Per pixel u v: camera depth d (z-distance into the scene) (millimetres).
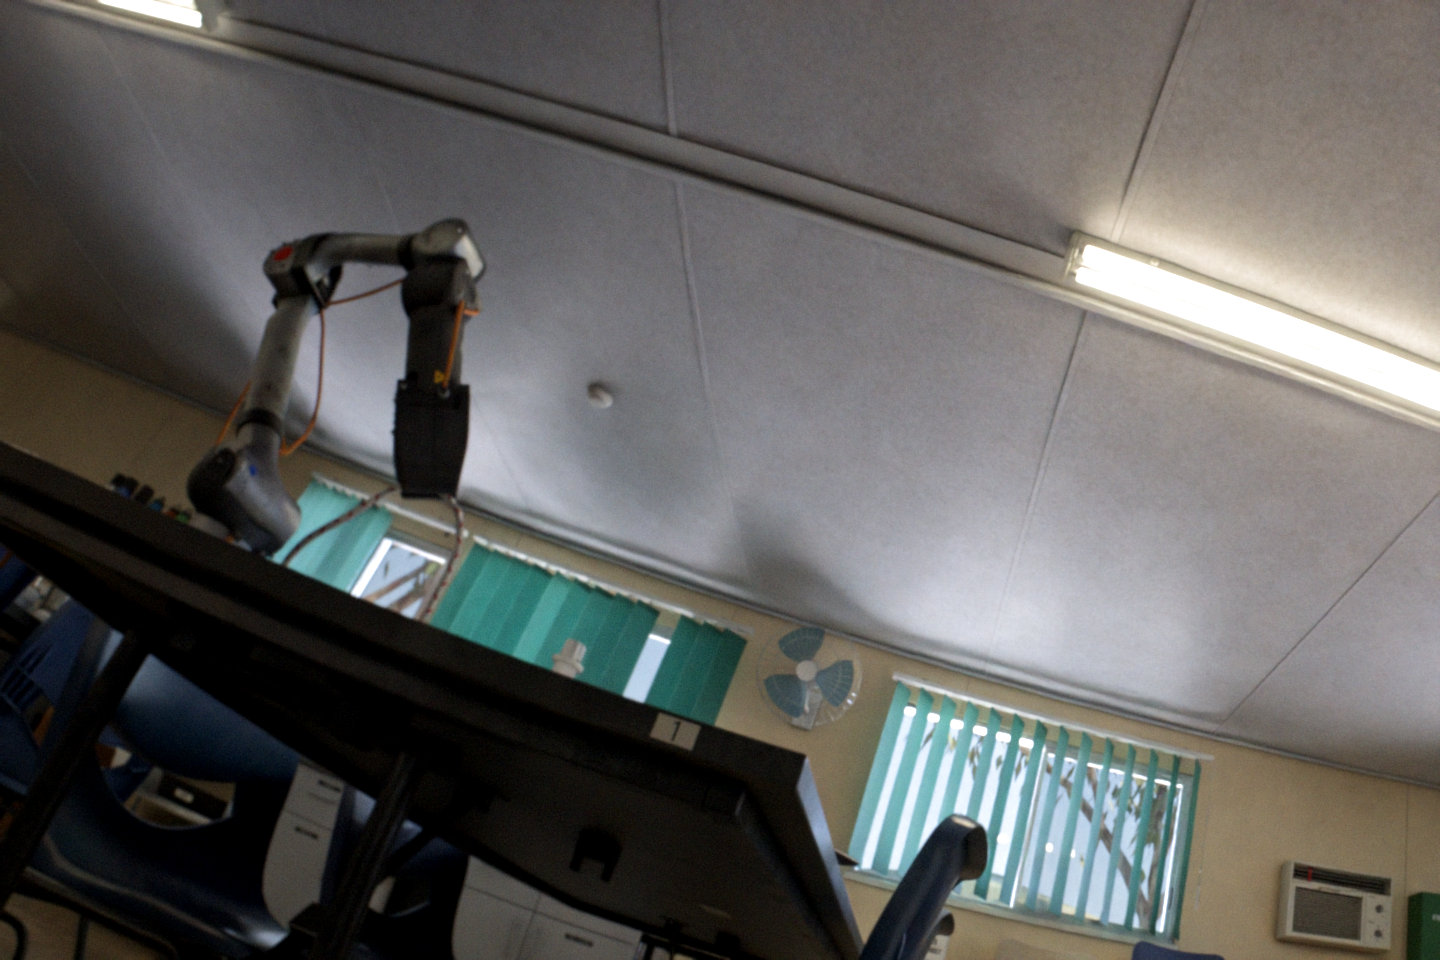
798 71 1769
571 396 2758
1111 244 2133
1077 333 2393
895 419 2740
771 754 529
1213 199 2019
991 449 2826
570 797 711
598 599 3521
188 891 691
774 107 1844
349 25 1559
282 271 708
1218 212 2048
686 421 2828
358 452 3206
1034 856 3749
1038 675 4169
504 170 1965
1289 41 1690
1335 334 2271
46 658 870
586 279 2298
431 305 768
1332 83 1759
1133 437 2724
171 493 2763
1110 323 2355
